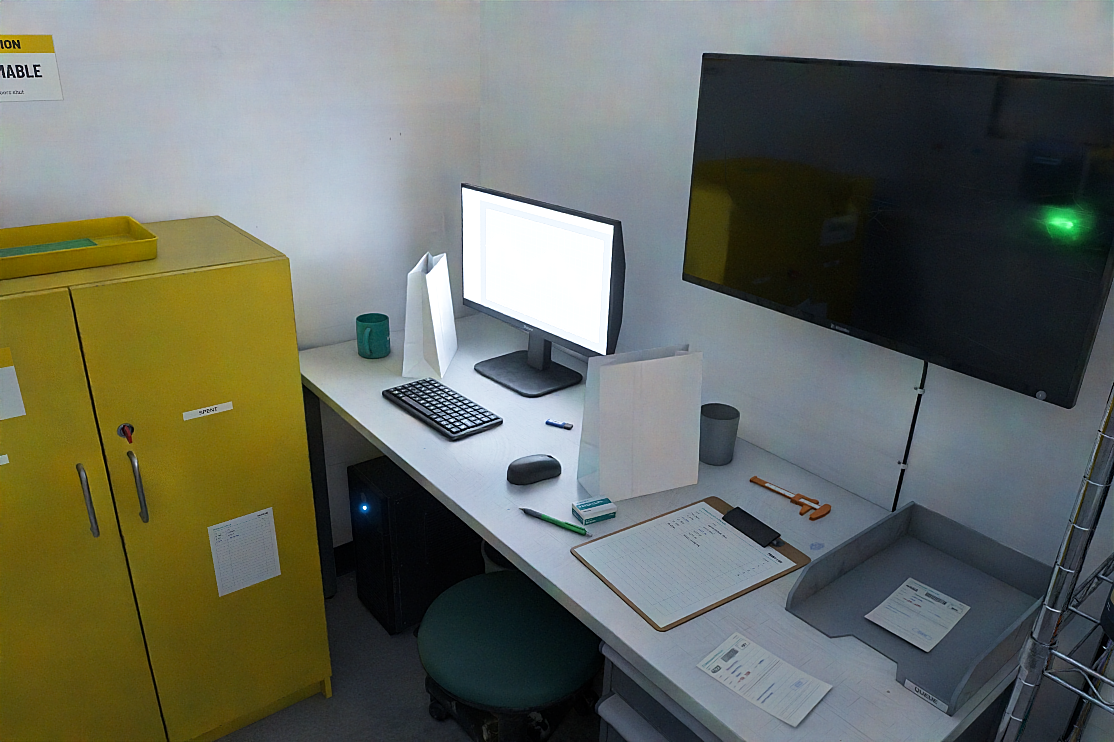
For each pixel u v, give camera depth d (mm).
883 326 1260
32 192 1575
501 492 1428
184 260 1447
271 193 1877
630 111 1716
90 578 1446
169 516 1504
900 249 1209
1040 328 1074
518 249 1837
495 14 2013
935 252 1167
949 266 1155
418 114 2048
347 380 1860
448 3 2000
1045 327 1068
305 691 1909
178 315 1398
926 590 1196
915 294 1206
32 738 1469
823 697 999
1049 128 1011
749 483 1486
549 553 1264
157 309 1372
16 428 1290
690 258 1553
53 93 1541
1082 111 978
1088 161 985
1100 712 1201
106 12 1555
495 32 2029
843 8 1287
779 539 1312
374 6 1886
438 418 1655
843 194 1265
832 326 1334
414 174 2096
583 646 1456
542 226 1756
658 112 1654
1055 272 1043
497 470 1499
